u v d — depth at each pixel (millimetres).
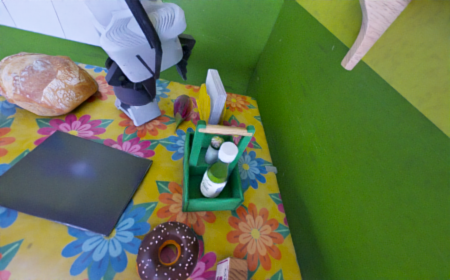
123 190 366
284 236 404
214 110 506
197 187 416
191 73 1082
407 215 290
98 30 211
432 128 275
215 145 405
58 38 897
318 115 514
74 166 370
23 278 263
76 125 442
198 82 1132
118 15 179
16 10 795
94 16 199
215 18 864
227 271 266
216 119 538
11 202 306
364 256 345
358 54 399
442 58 275
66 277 275
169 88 628
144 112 484
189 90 651
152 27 172
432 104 279
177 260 298
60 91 417
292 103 649
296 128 607
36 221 307
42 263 277
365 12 342
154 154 448
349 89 426
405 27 329
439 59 278
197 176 433
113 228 329
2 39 888
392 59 344
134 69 269
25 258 276
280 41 806
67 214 316
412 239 280
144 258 281
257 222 408
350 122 412
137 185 383
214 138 412
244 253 361
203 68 1061
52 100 407
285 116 684
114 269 295
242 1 817
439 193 258
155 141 473
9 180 325
